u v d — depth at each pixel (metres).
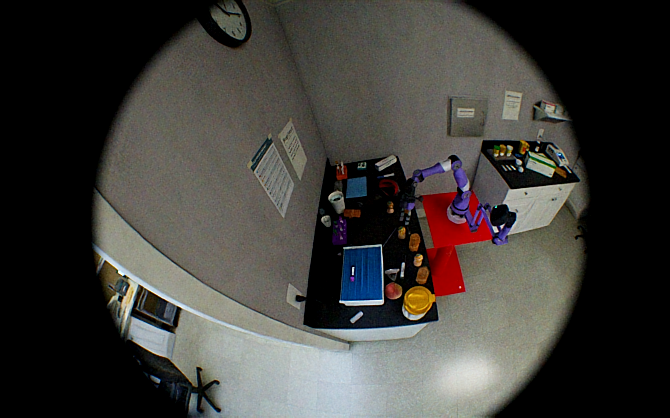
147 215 0.221
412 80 1.075
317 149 1.366
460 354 1.138
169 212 0.273
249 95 0.553
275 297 0.612
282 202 0.769
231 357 1.519
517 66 0.735
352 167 1.591
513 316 1.143
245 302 0.458
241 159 0.524
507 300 1.265
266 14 0.585
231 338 1.680
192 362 1.469
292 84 0.964
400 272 0.917
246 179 0.546
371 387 1.166
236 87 0.475
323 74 1.089
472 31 0.665
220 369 1.418
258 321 0.475
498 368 0.905
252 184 0.577
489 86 0.961
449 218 1.070
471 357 1.082
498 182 1.248
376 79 1.103
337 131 1.452
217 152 0.419
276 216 0.711
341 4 0.676
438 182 1.788
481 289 1.443
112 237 0.141
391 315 0.788
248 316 0.440
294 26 0.794
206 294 0.324
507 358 0.924
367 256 0.891
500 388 0.771
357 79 1.113
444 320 1.391
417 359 1.237
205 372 1.383
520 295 1.230
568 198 1.415
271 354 1.517
